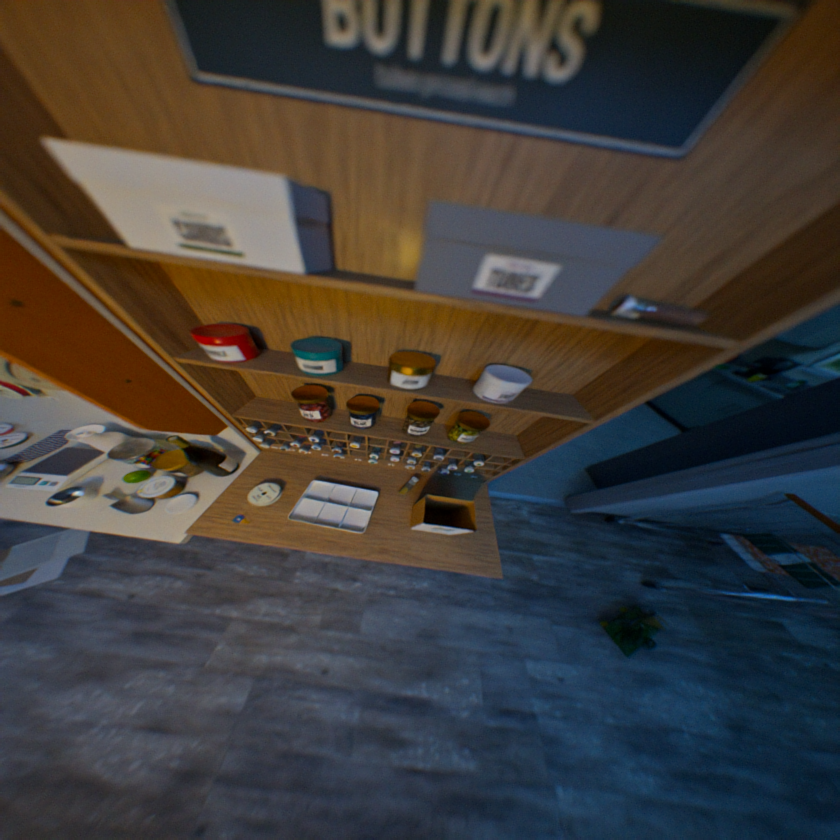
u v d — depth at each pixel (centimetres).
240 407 61.9
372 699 86.9
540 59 17.6
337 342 42.1
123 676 84.0
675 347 32.2
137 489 67.2
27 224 24.1
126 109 22.4
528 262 22.1
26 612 93.7
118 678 83.5
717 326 28.2
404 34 17.4
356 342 44.4
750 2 15.0
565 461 209.7
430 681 92.3
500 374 39.7
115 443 68.2
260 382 60.5
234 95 20.8
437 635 103.7
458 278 24.2
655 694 97.3
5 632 88.8
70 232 26.4
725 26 15.7
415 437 61.2
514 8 16.1
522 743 83.1
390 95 19.8
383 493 73.6
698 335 25.7
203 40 18.6
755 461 88.8
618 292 31.0
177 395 46.5
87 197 26.8
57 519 58.4
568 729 87.0
